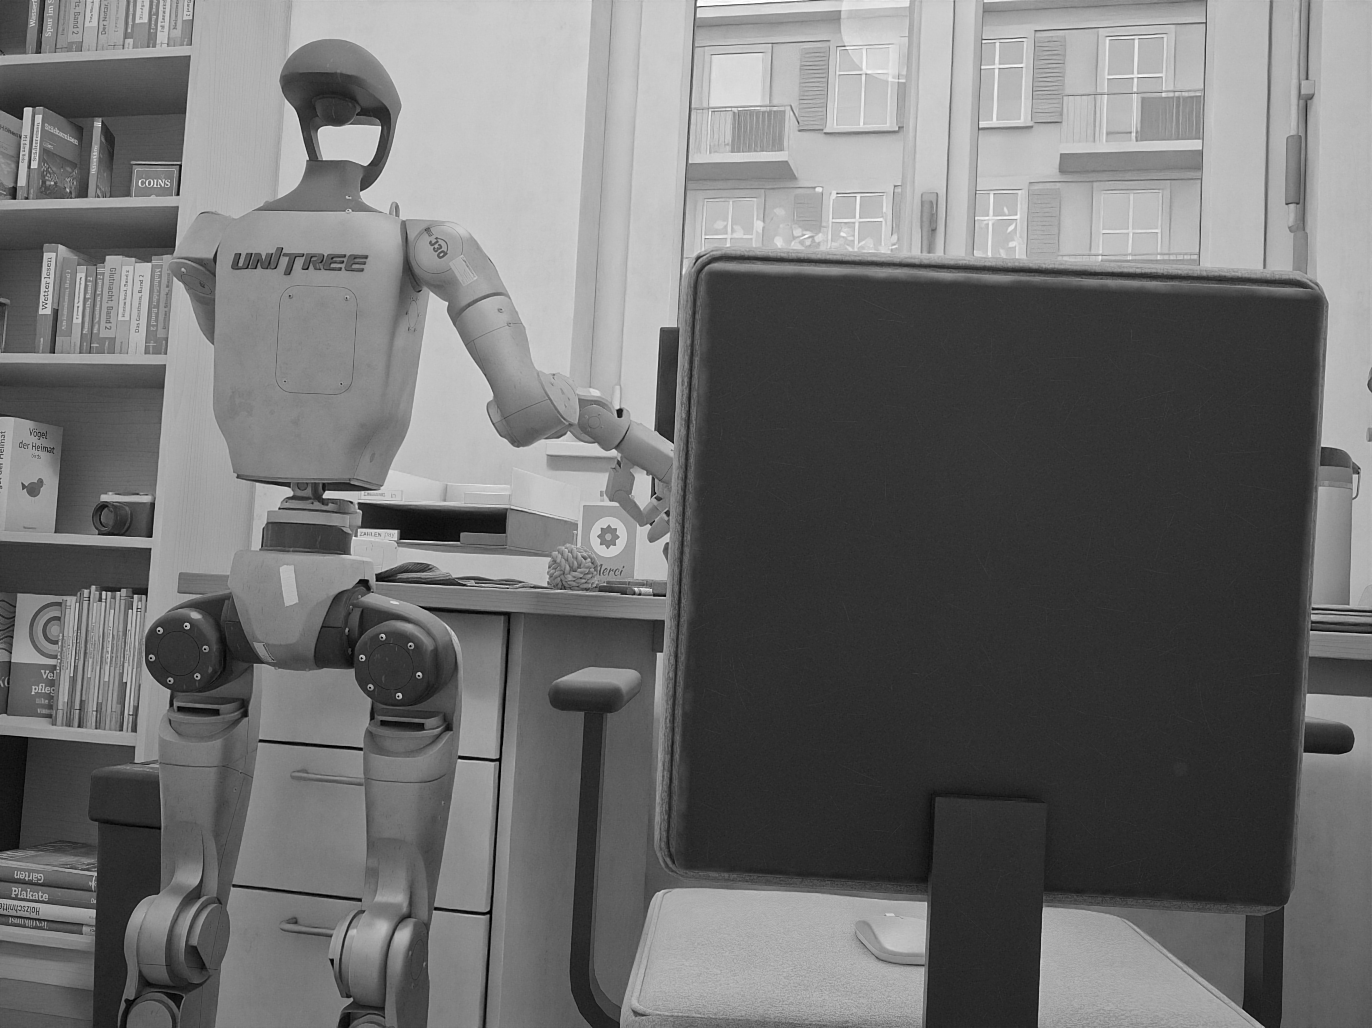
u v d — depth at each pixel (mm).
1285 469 889
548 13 2694
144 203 2536
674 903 1272
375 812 1454
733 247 933
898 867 903
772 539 903
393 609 1448
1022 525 897
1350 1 2340
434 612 1735
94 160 2689
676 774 938
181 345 2506
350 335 1427
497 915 1703
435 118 2735
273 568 1431
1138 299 891
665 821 939
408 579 1751
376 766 1452
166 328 2543
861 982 1022
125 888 2209
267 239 1447
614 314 2740
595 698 1077
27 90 2770
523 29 2705
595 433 1580
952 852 881
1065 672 897
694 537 907
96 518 2583
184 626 1455
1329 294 2311
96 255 2885
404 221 1478
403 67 2761
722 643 906
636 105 2745
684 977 1028
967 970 877
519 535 2151
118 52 2575
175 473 2502
